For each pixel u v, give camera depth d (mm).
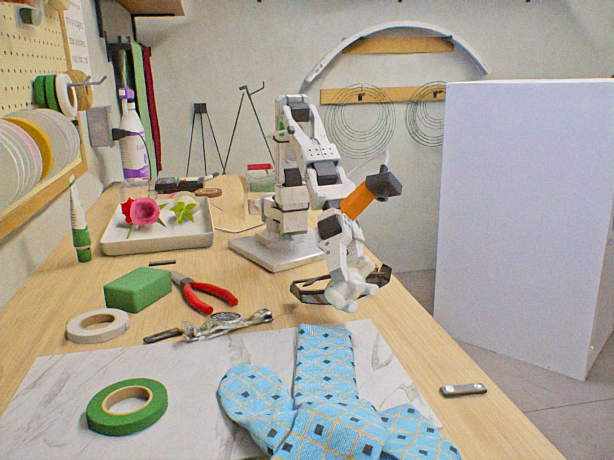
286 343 589
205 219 1097
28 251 837
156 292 706
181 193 1108
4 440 443
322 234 633
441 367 538
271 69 2661
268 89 2688
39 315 679
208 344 591
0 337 624
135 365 552
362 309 674
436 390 500
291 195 832
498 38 2847
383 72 2779
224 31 2565
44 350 591
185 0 2490
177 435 443
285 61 2663
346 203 651
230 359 559
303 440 393
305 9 2608
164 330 631
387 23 2615
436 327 622
